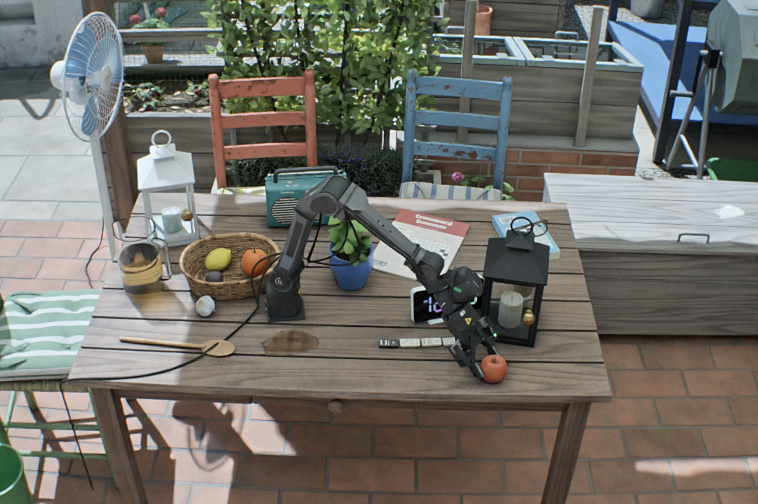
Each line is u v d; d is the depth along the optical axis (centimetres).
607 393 209.7
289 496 275.2
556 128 367.3
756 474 281.7
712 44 362.5
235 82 302.5
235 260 246.0
